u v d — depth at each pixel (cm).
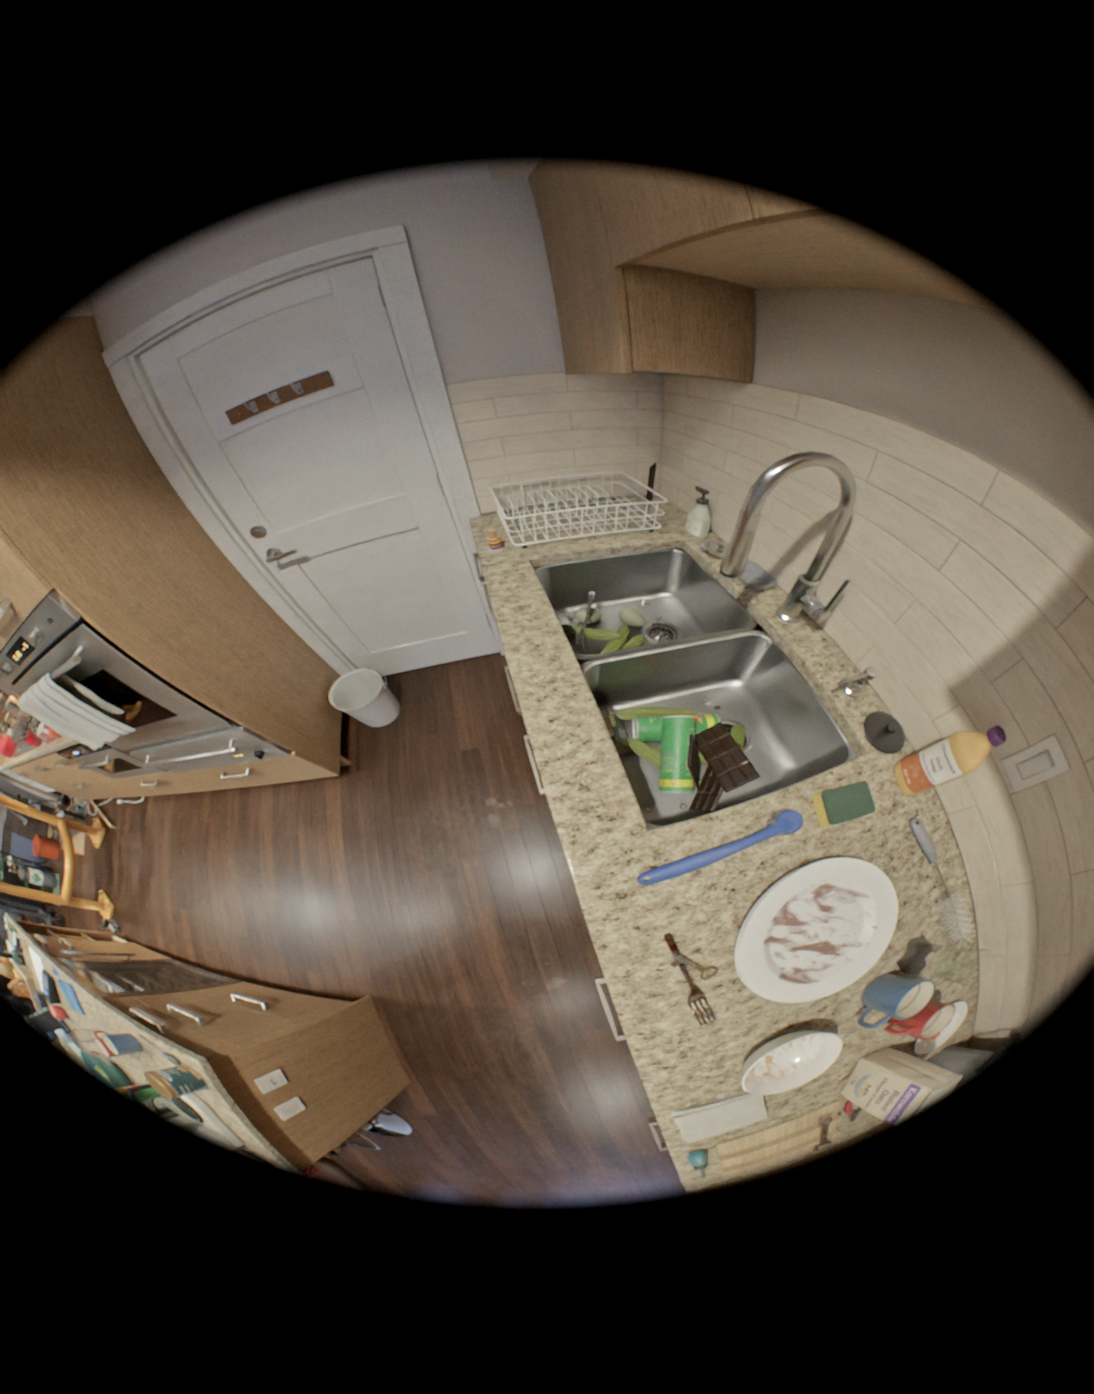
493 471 92.9
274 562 104.8
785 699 67.7
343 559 114.1
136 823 130.7
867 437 29.7
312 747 125.6
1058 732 14.1
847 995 19.8
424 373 57.1
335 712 153.0
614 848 43.5
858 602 51.1
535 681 62.2
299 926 101.6
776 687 70.0
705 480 80.5
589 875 41.4
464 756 150.6
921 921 23.9
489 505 104.6
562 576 93.9
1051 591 12.8
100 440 25.6
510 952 96.4
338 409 63.3
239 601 99.0
